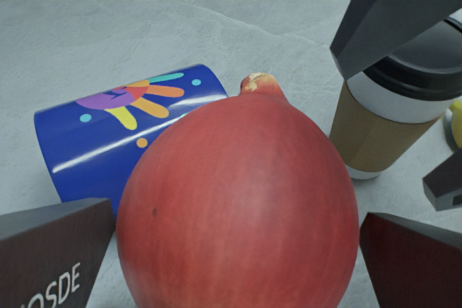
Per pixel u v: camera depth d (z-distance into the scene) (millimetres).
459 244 60
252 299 72
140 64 326
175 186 77
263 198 73
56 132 169
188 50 341
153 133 178
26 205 235
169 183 78
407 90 173
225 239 71
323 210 77
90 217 81
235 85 313
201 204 73
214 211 72
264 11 386
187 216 74
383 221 84
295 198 74
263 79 116
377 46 96
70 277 72
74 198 167
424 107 180
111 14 372
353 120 211
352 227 85
